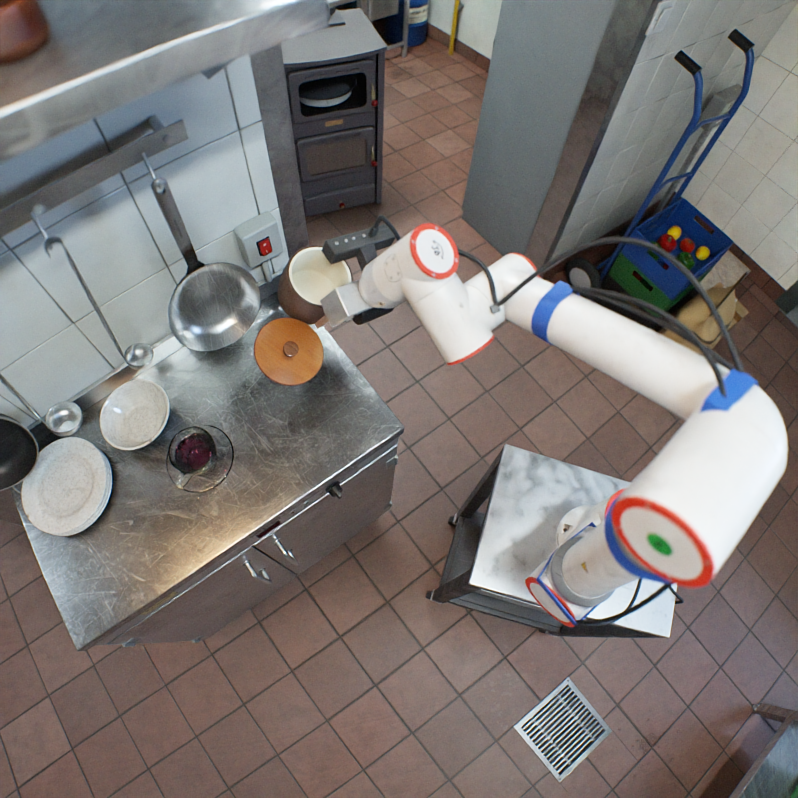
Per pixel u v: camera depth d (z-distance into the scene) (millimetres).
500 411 2005
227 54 382
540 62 1496
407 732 1502
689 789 1425
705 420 457
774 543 1803
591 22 1260
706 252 1913
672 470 428
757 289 2380
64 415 851
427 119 2803
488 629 1656
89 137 583
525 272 701
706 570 395
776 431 427
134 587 832
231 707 1506
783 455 427
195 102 646
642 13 1109
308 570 1717
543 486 1051
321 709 1521
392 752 1471
